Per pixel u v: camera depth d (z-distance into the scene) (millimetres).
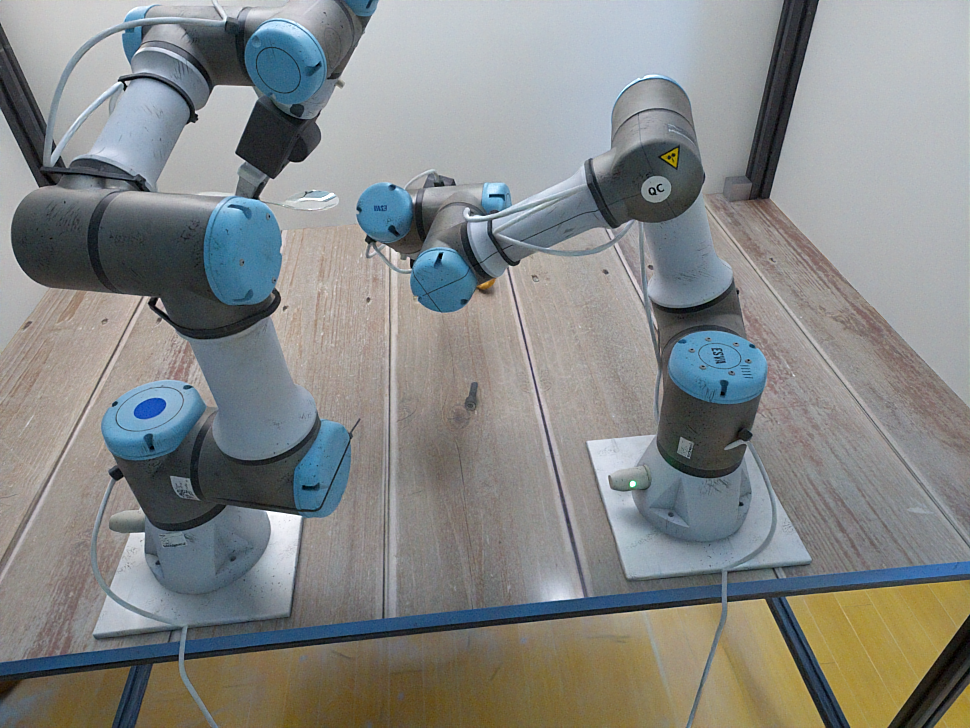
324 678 1550
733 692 1485
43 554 779
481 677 1533
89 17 1098
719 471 699
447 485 827
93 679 1578
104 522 810
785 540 735
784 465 827
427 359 1016
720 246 1224
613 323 1062
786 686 1490
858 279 1092
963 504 772
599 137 1288
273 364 550
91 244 466
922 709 977
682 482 715
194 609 705
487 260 638
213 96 1186
